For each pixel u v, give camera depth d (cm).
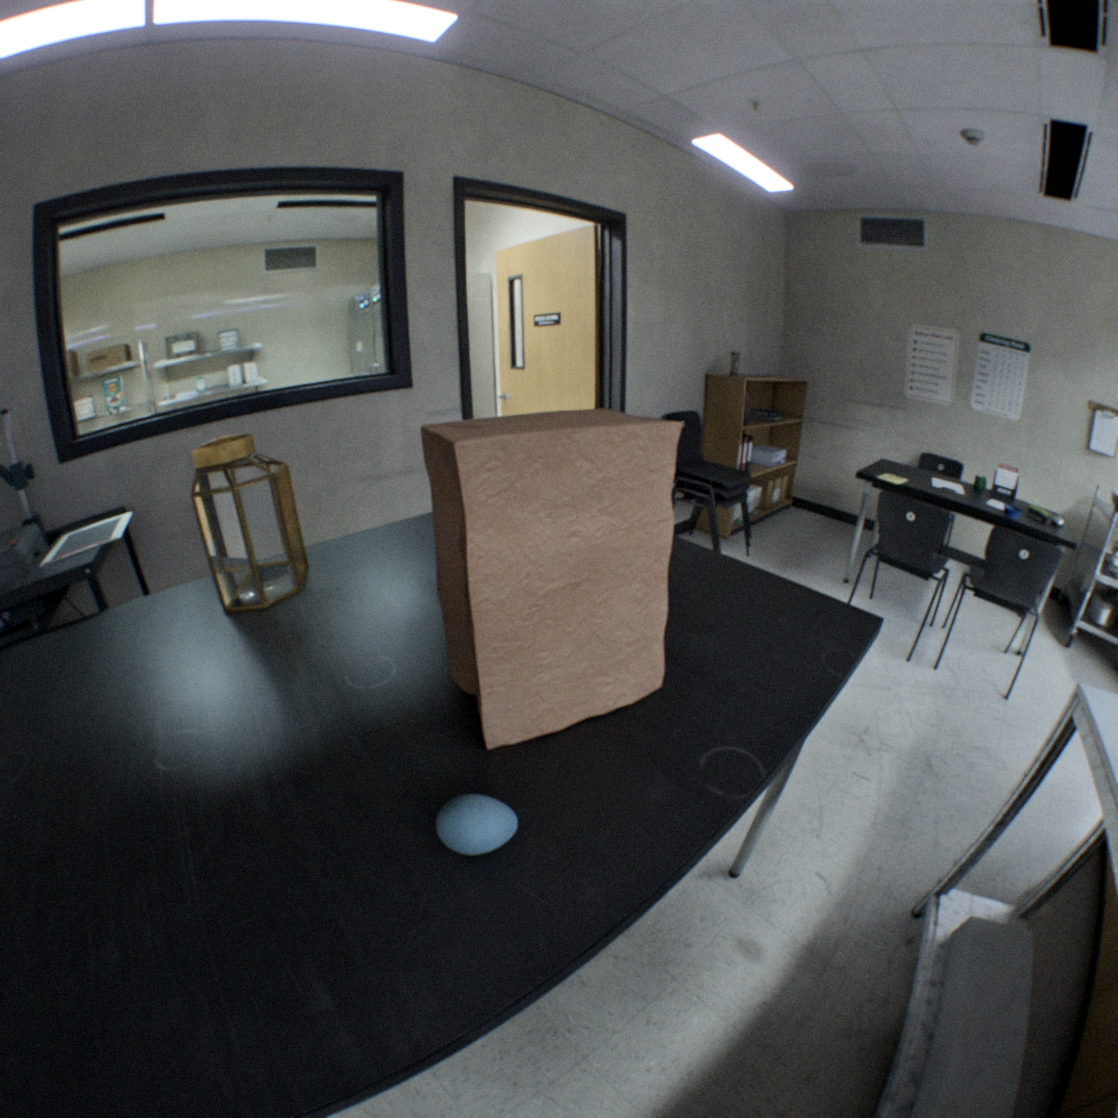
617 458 47.3
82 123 66.2
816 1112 48.5
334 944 30.9
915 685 179.5
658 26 108.3
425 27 108.0
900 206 238.3
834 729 163.3
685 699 60.9
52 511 110.7
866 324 306.6
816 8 75.9
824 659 66.4
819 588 269.4
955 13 47.0
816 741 159.0
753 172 250.1
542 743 54.8
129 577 136.9
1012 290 201.4
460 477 41.0
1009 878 85.2
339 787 47.6
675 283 266.0
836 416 355.4
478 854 40.9
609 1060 70.7
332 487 181.7
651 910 107.7
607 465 46.8
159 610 82.4
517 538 45.3
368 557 105.3
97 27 42.3
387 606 85.0
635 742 54.4
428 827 43.6
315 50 104.0
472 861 40.2
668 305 268.4
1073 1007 36.9
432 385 194.7
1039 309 189.5
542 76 152.2
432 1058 23.3
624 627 54.6
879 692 179.1
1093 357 166.3
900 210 244.6
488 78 149.0
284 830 41.4
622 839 42.2
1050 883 58.7
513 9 101.1
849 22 77.0
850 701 176.7
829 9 74.0
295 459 168.1
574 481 45.6
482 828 38.7
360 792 47.2
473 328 353.3
